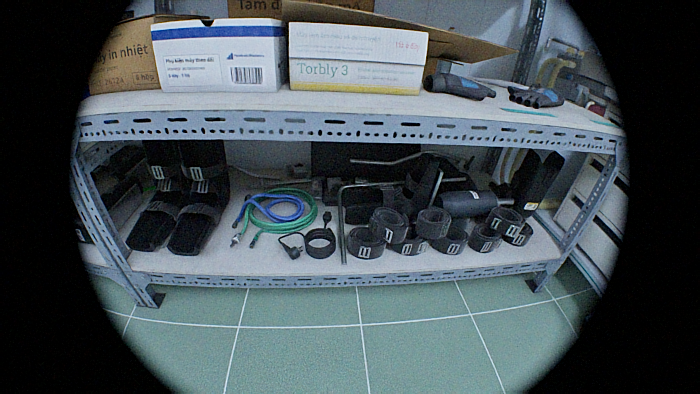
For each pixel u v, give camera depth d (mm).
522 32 976
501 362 667
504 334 748
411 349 712
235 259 707
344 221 885
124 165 904
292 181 1022
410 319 799
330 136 475
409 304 848
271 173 1141
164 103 418
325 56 502
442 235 739
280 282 700
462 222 858
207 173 767
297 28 476
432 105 500
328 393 596
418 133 487
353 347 711
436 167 788
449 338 742
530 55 953
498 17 941
